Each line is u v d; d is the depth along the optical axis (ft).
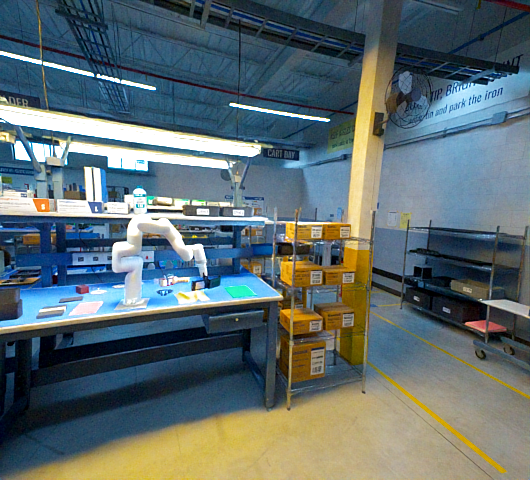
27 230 19.005
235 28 9.313
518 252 12.714
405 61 11.171
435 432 7.669
